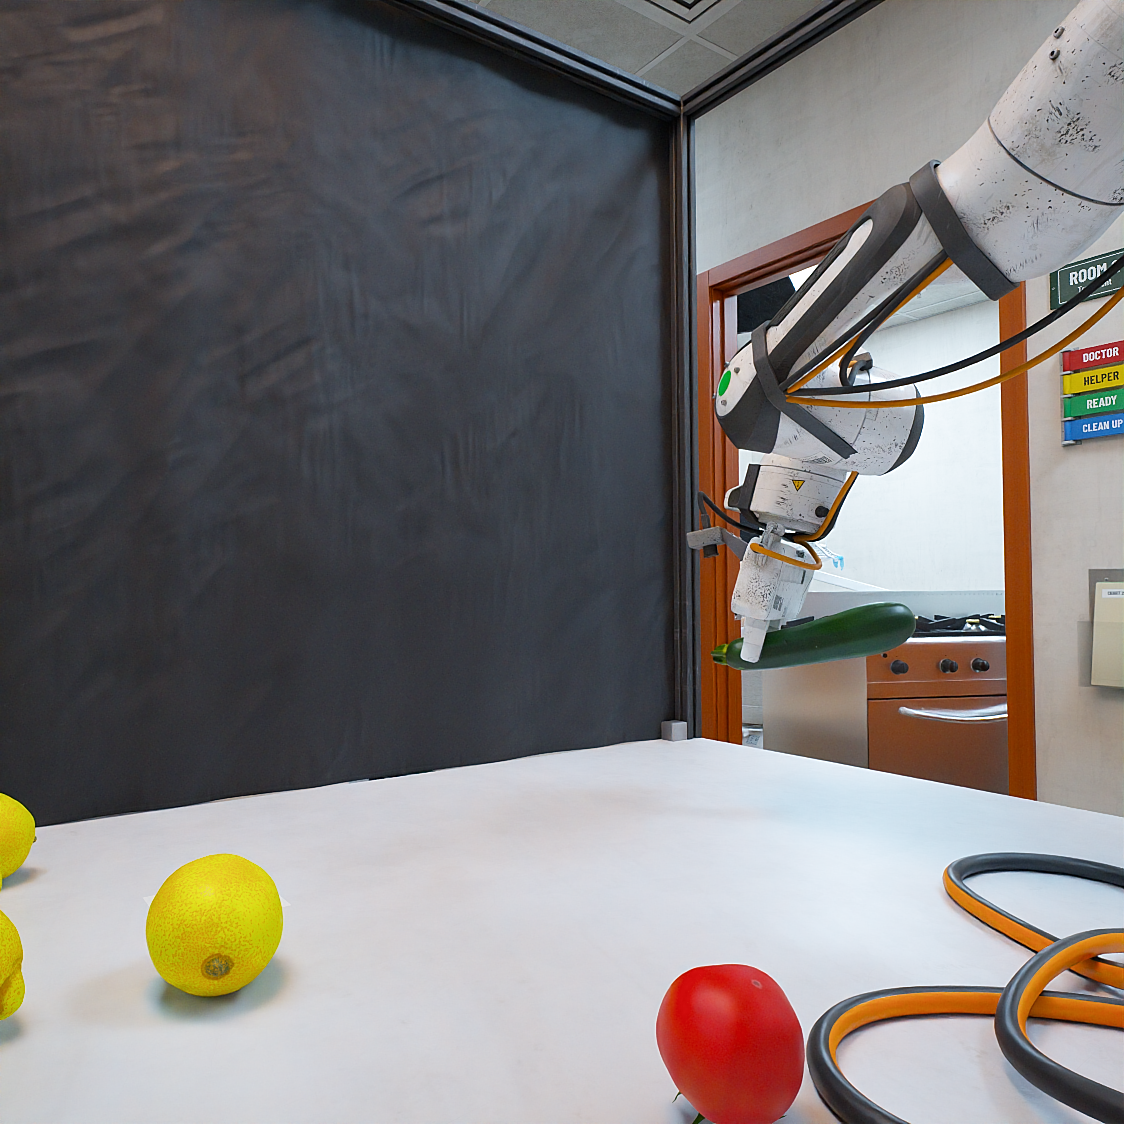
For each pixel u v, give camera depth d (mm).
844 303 653
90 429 883
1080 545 2032
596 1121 370
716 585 2986
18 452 842
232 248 973
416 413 1101
